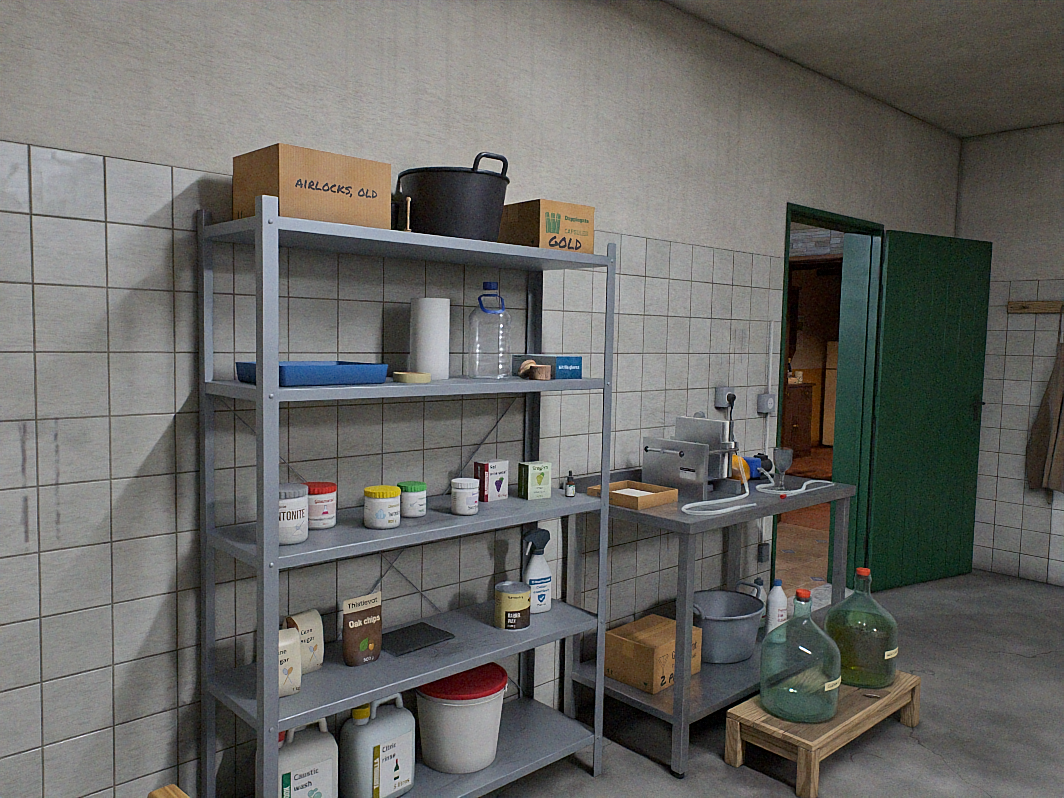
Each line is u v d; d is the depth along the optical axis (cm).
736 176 362.4
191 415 208.7
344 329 236.3
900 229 475.5
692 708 273.5
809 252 602.0
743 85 361.0
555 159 288.2
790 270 632.4
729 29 347.8
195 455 210.1
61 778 194.5
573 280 297.8
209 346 209.3
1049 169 490.1
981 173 516.8
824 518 665.3
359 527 217.6
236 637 221.0
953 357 490.1
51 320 186.3
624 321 318.3
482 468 253.1
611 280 256.6
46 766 192.2
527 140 278.8
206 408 209.9
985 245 496.9
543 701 302.6
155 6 196.9
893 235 455.4
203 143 206.5
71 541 192.2
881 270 458.8
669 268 334.7
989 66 388.9
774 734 264.2
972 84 416.0
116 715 201.8
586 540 312.3
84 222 189.4
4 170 178.4
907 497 478.9
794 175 394.5
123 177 194.3
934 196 503.6
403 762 227.5
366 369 206.8
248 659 223.7
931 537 492.9
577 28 290.9
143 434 201.2
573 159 294.1
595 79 298.8
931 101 446.1
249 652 223.8
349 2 230.8
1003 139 507.2
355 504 242.8
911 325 468.9
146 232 198.5
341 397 195.6
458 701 236.7
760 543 396.4
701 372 354.5
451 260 248.9
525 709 283.3
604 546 263.2
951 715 318.5
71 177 187.0
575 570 298.3
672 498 289.0
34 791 190.9
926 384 479.6
